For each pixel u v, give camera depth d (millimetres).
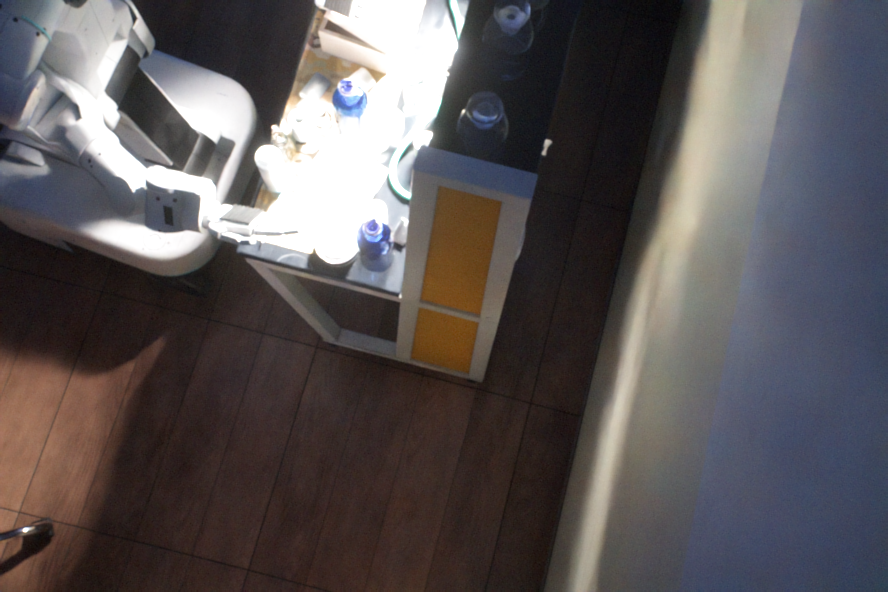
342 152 2429
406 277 2205
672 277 2061
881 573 774
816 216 1173
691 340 1699
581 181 3290
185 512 3032
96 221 2831
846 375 945
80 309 3162
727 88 2012
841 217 1082
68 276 3184
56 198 2843
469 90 1752
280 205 2391
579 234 3250
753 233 1458
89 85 2246
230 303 3175
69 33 2062
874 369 884
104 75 2331
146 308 3166
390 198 2412
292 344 3151
